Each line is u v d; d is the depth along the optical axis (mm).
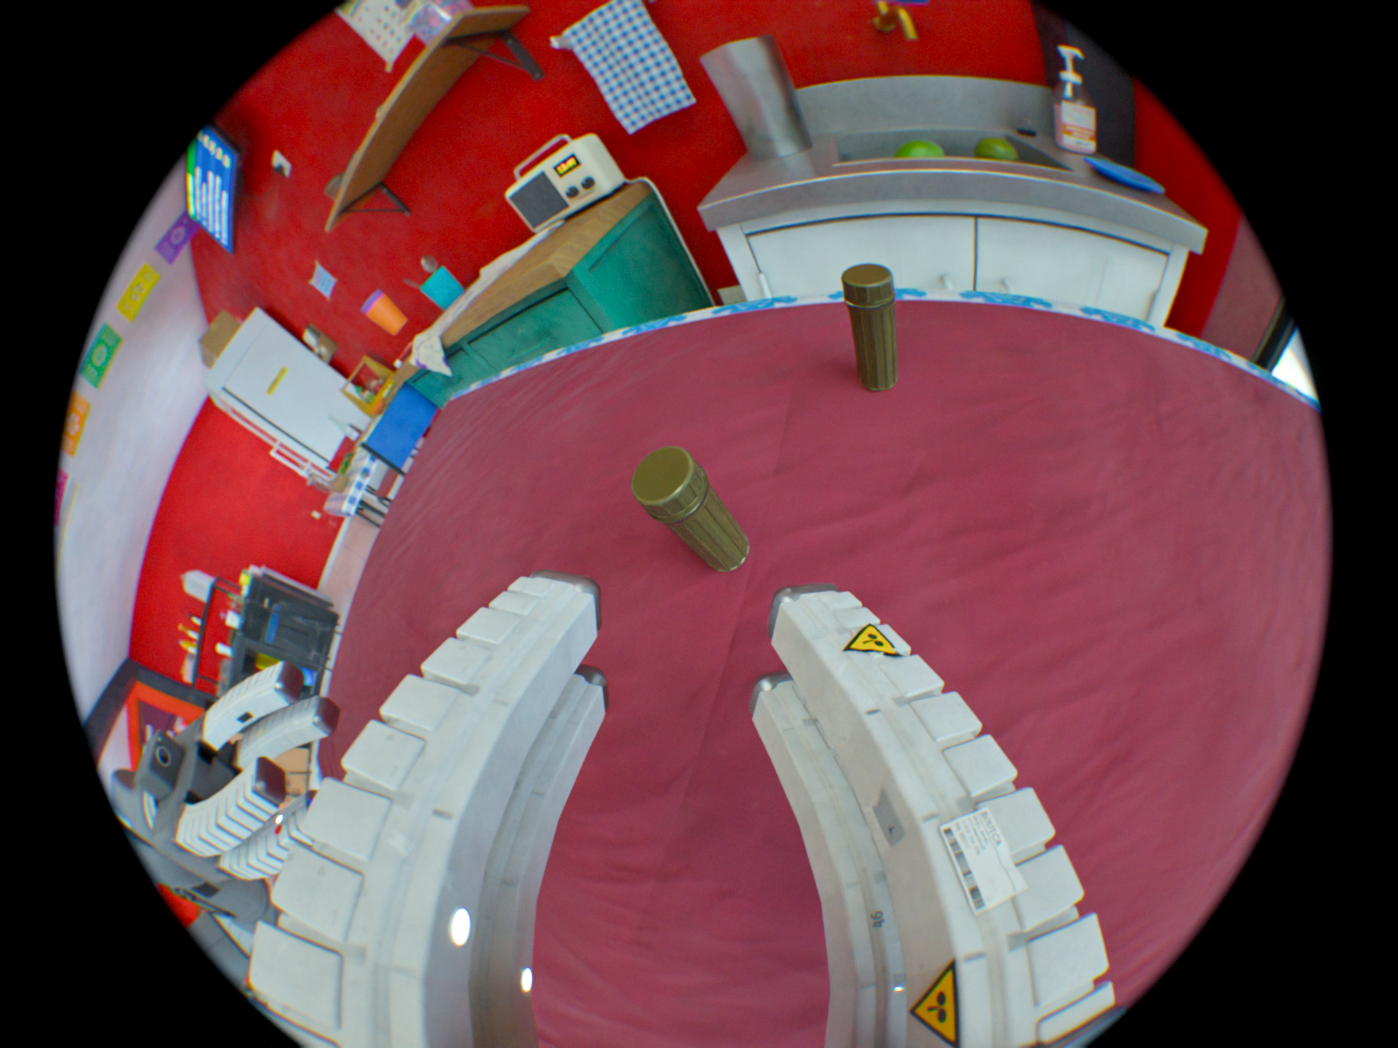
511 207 651
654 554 241
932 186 213
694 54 280
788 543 205
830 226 322
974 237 262
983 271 287
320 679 2303
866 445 209
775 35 219
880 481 196
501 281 537
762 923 120
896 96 262
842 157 372
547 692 63
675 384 310
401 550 445
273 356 1052
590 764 196
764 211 311
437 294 805
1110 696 93
